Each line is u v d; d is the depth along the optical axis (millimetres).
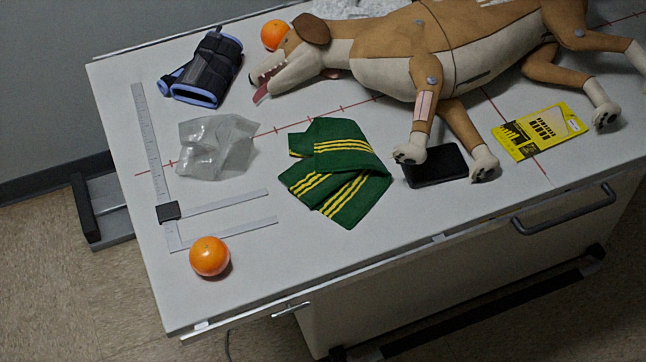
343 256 1273
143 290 2140
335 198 1343
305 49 1458
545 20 1446
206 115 1478
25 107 2074
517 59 1485
